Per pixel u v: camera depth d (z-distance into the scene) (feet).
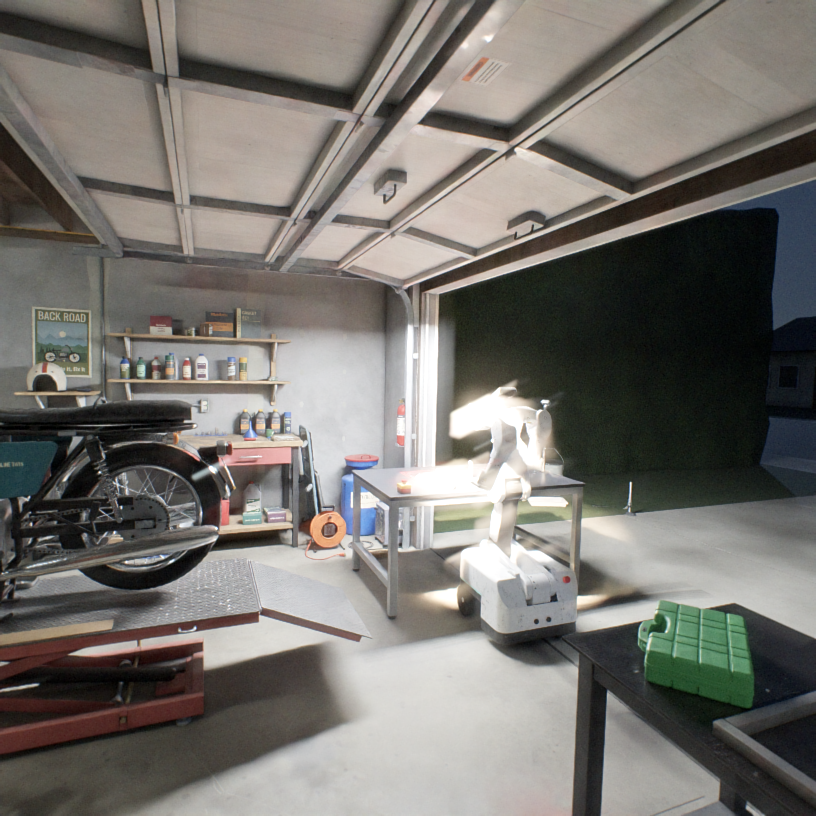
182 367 14.607
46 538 7.848
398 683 8.415
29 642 6.403
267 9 3.948
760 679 3.738
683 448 28.267
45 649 6.452
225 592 7.936
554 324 24.424
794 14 3.708
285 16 4.023
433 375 14.537
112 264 14.193
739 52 4.139
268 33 4.232
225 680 8.396
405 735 7.221
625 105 5.050
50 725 6.752
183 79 4.649
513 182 7.096
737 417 29.289
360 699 7.987
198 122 5.809
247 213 8.698
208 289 15.097
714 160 5.429
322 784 6.340
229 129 5.963
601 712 4.168
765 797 2.850
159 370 14.361
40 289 13.654
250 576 8.561
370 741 7.090
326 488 16.783
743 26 3.892
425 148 6.361
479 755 6.874
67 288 13.865
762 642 4.261
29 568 6.649
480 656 9.264
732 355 28.710
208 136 6.157
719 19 3.876
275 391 15.459
